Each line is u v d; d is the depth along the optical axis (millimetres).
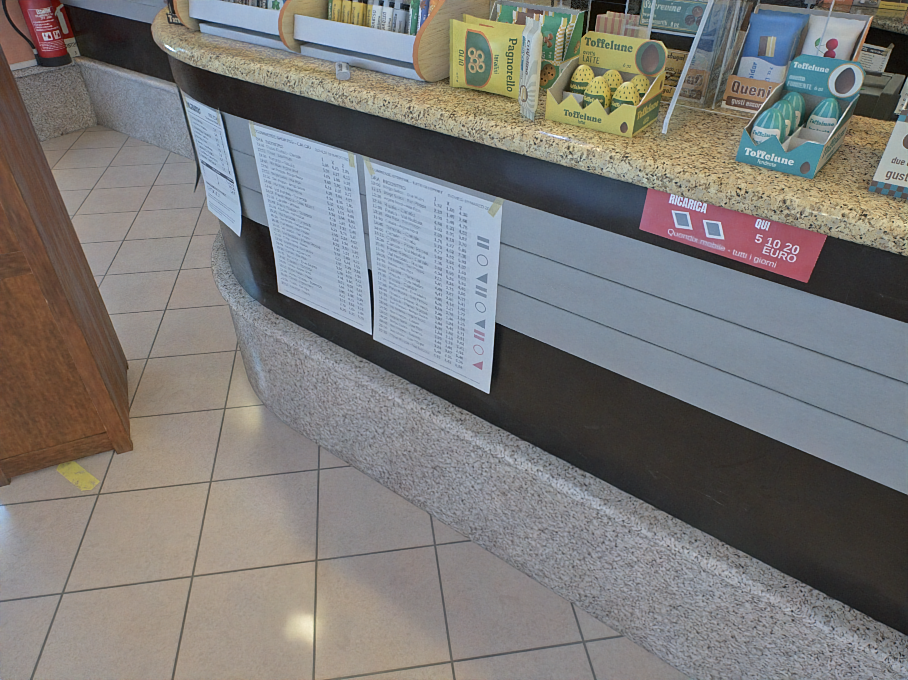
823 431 949
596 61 1020
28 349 1643
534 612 1526
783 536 1105
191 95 1505
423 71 1130
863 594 1065
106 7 3511
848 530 1022
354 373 1587
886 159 775
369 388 1570
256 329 1832
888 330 825
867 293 809
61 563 1632
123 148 3857
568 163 946
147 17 3334
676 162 875
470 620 1511
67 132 4039
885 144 927
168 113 3624
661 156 892
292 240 1527
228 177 1560
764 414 994
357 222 1351
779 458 1033
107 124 4110
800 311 881
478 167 1078
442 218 1198
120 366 2090
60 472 1867
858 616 1082
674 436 1141
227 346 2335
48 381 1713
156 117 3720
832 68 880
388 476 1780
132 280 2690
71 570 1617
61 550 1661
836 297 834
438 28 1121
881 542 998
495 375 1351
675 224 917
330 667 1425
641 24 1063
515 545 1565
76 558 1643
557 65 1095
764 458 1050
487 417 1437
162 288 2641
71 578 1598
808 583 1123
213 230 3038
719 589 1215
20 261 1513
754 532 1139
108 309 2522
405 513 1752
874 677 1095
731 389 1007
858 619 1077
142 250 2888
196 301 2566
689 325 996
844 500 1000
